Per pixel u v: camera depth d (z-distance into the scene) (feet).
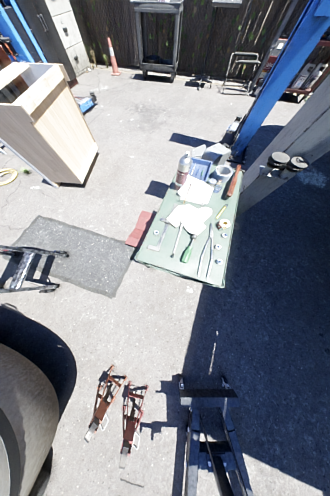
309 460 2.457
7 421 1.638
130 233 4.355
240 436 2.576
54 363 3.023
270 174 2.344
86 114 7.312
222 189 1.996
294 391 2.831
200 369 2.978
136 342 3.179
